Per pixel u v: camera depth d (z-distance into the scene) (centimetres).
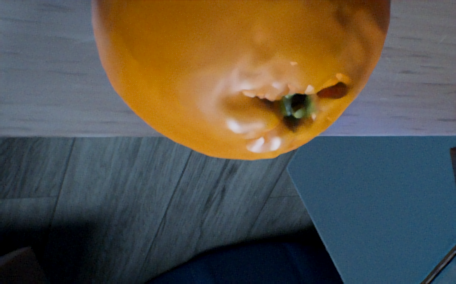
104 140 110.4
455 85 24.4
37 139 105.2
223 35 12.9
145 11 13.3
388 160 105.8
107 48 14.2
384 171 106.4
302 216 146.6
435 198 98.6
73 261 129.2
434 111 25.0
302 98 14.0
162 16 13.1
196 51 13.1
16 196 112.1
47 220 118.8
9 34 16.6
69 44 17.4
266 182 133.7
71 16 16.8
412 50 22.2
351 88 14.3
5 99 17.9
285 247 147.3
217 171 126.0
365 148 109.7
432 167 99.1
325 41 13.4
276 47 13.0
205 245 141.1
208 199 130.8
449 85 24.3
